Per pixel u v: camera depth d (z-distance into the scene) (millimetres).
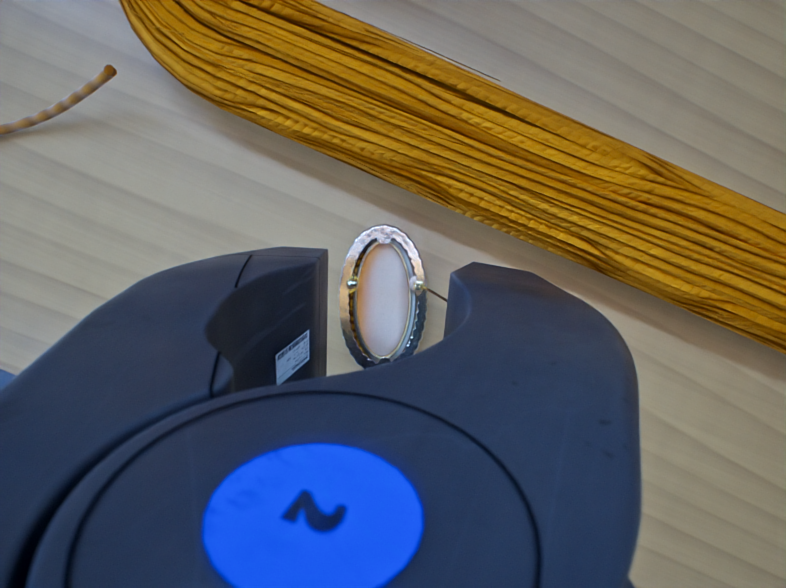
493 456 58
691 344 204
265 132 196
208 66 165
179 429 59
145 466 54
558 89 201
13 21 192
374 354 193
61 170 193
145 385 66
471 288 104
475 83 167
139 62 194
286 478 53
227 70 163
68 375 67
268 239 197
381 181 198
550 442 61
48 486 51
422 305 193
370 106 162
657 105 203
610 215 165
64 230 193
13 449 55
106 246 194
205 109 195
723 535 205
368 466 55
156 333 77
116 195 194
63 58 193
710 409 205
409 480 54
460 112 161
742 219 167
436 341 200
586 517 51
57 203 193
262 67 162
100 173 194
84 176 194
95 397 63
